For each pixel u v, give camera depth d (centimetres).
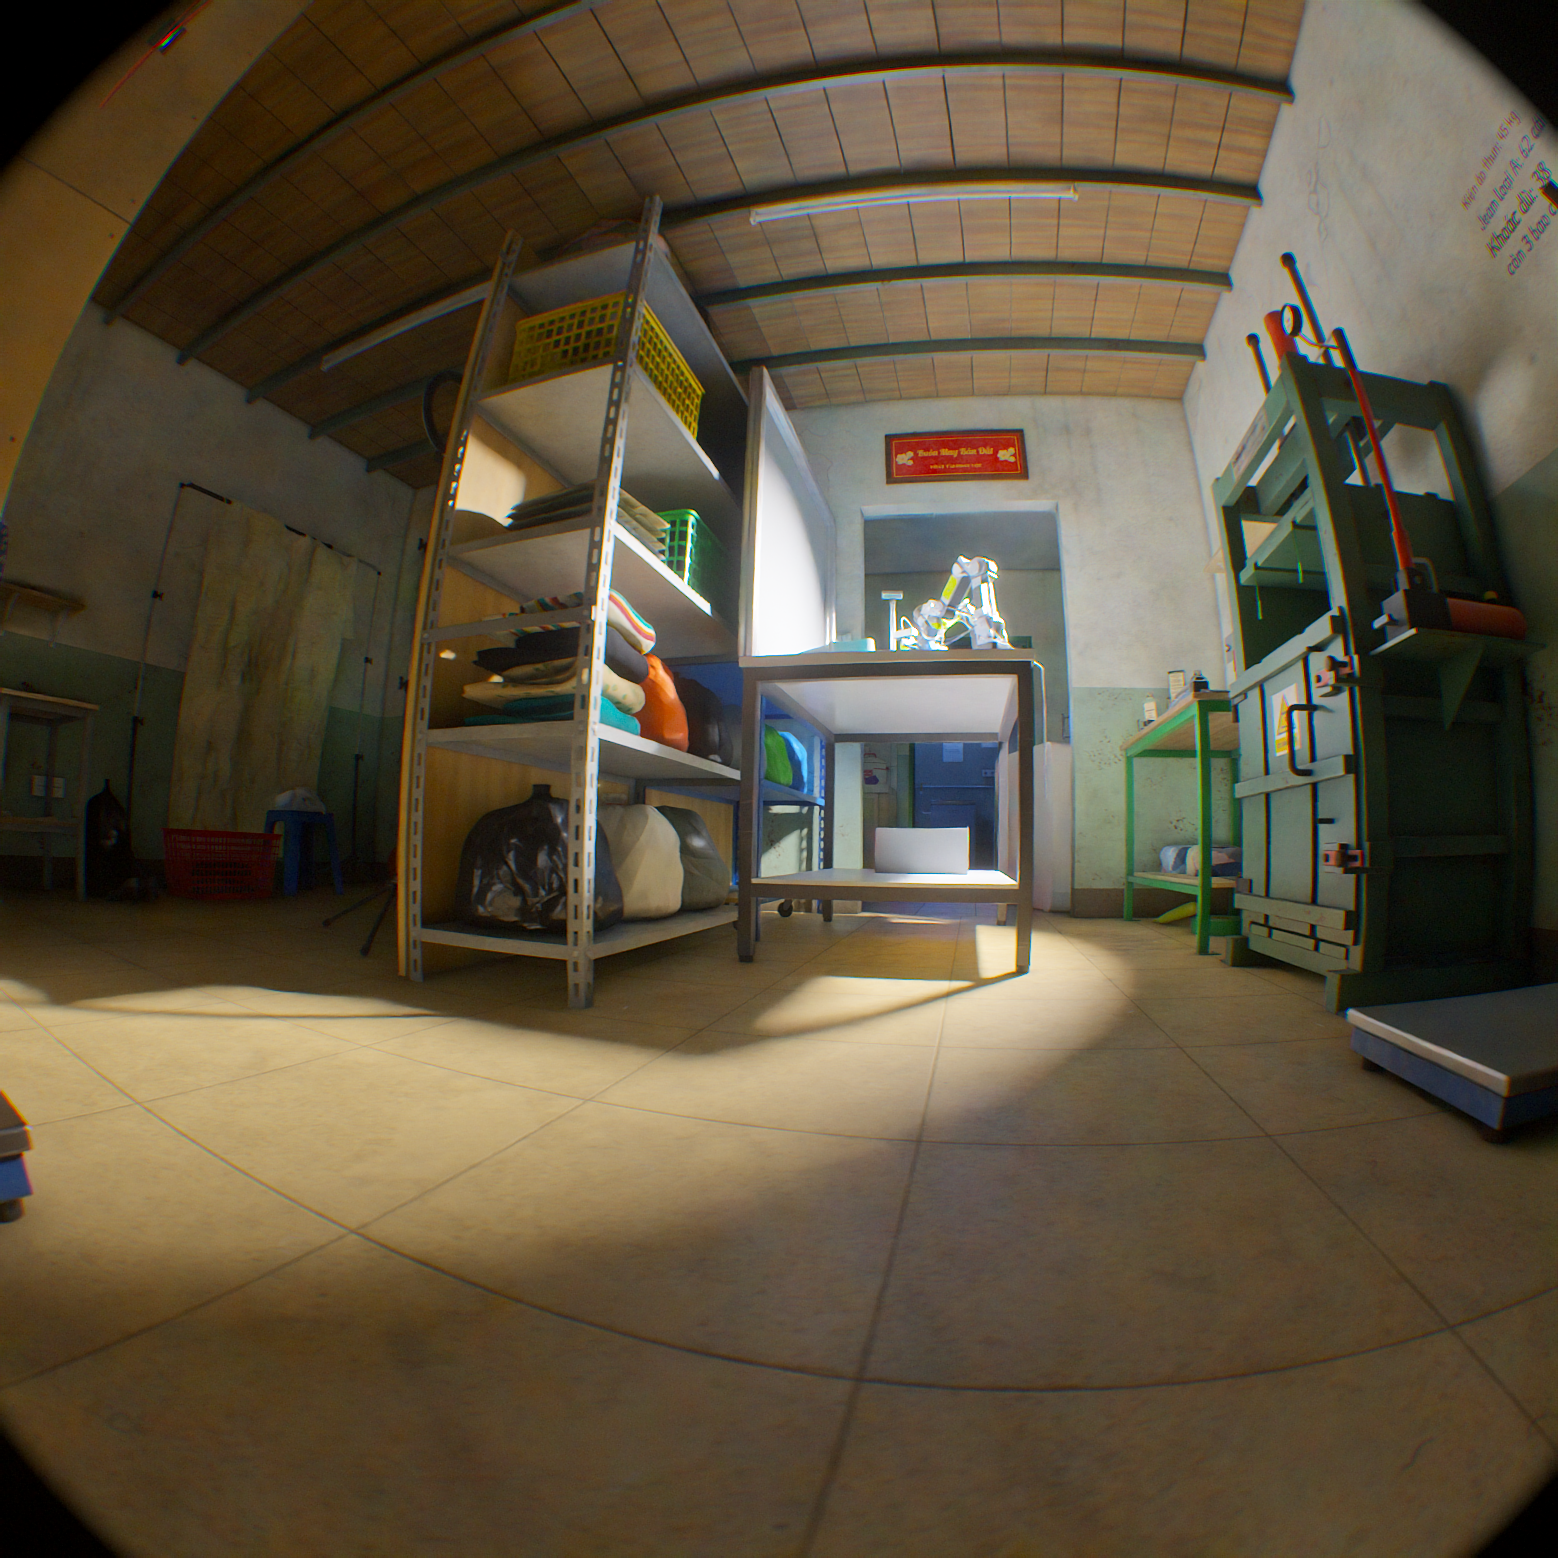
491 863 144.2
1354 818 111.5
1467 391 98.1
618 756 188.8
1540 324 64.4
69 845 211.9
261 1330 27.9
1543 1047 47.2
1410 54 52.9
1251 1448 21.5
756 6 122.8
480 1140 65.7
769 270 258.5
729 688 302.8
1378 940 106.4
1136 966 181.3
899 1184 61.6
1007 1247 48.6
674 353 175.0
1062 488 336.6
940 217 220.3
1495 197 58.2
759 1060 103.3
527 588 177.9
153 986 99.0
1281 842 147.9
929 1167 65.3
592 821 135.4
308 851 335.5
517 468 175.5
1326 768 120.0
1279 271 174.0
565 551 154.9
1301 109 111.9
